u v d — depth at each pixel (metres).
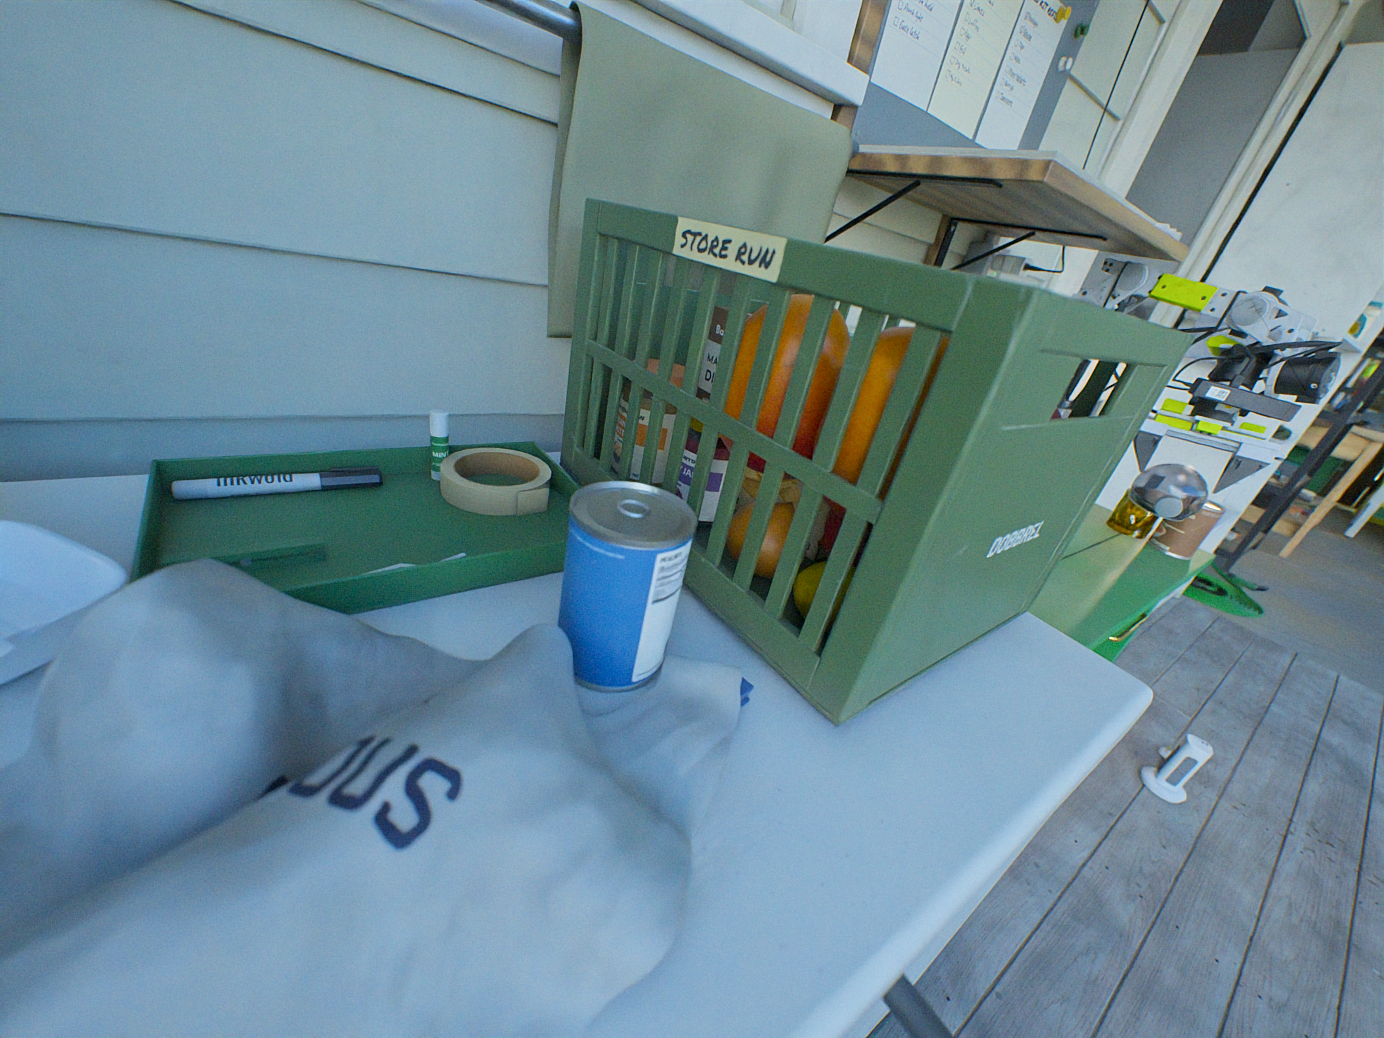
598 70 0.505
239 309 0.516
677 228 0.387
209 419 0.546
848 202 0.864
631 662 0.332
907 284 0.263
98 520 0.383
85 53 0.400
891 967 0.240
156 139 0.436
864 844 0.284
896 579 0.291
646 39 0.526
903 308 0.267
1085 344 0.278
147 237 0.463
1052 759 0.367
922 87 0.817
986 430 0.256
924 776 0.332
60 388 0.471
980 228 1.091
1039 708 0.412
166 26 0.416
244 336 0.526
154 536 0.362
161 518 0.393
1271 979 1.132
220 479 0.425
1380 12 1.731
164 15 0.413
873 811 0.303
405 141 0.526
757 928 0.239
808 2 0.671
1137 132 1.206
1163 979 1.088
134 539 0.374
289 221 0.502
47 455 0.491
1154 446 0.913
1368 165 1.589
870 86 0.766
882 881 0.269
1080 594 0.842
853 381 0.298
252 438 0.573
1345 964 1.201
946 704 0.394
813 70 0.682
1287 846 1.458
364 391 0.605
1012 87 0.925
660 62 0.533
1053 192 0.612
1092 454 0.394
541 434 0.763
